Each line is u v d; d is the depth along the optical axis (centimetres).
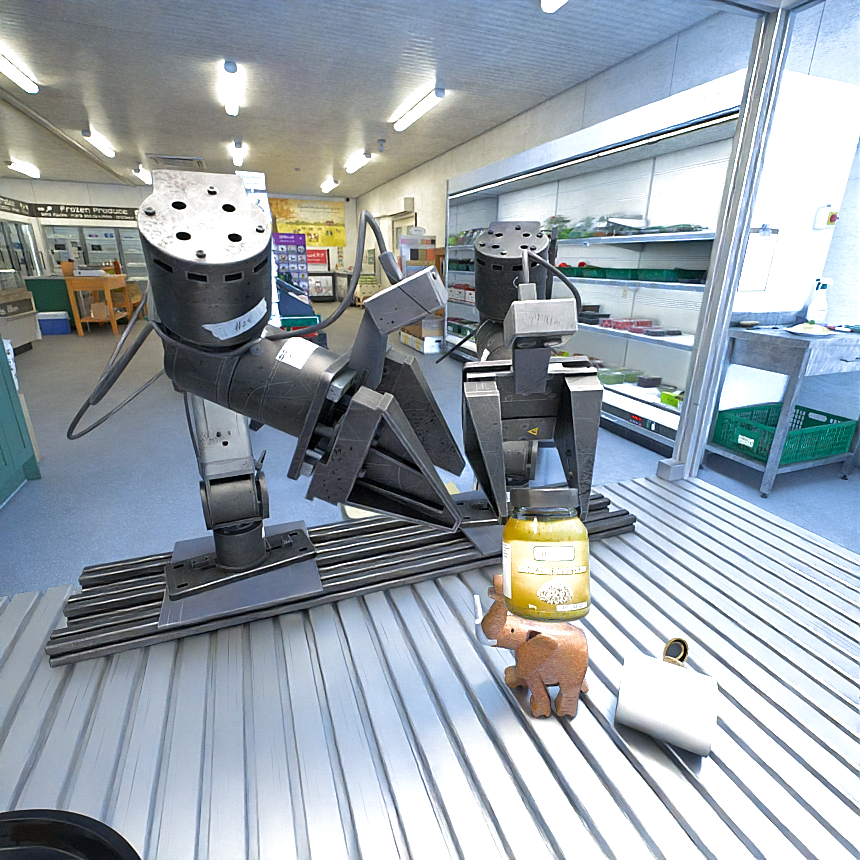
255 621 61.3
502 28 380.7
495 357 40.6
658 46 402.9
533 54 427.5
